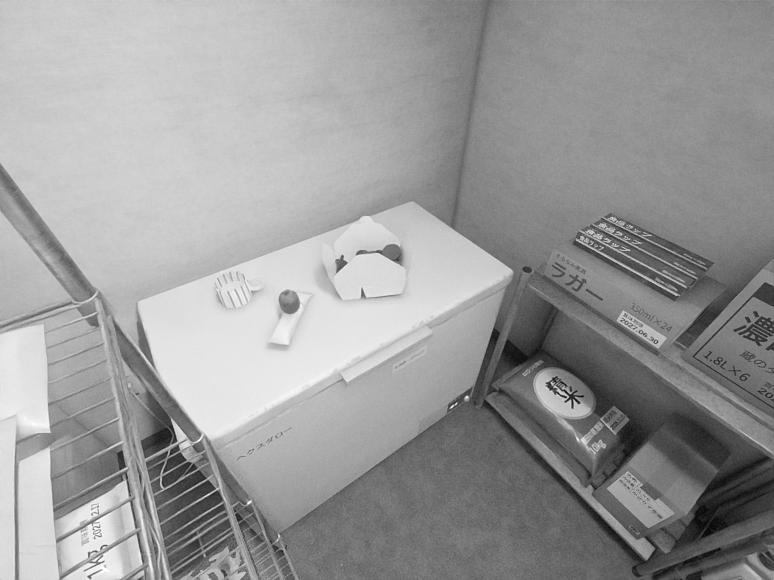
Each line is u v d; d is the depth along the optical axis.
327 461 1.281
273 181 1.294
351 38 1.169
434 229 1.446
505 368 2.018
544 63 1.298
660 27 1.005
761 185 0.964
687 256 1.062
